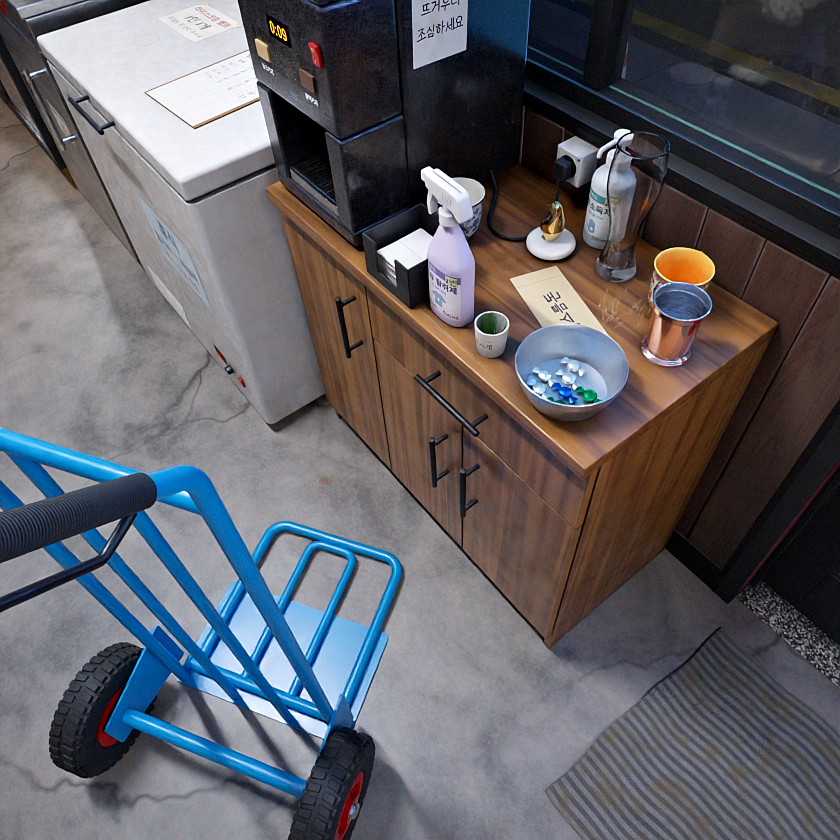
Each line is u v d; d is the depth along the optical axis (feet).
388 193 4.033
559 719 4.950
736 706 4.933
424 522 5.985
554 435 3.272
